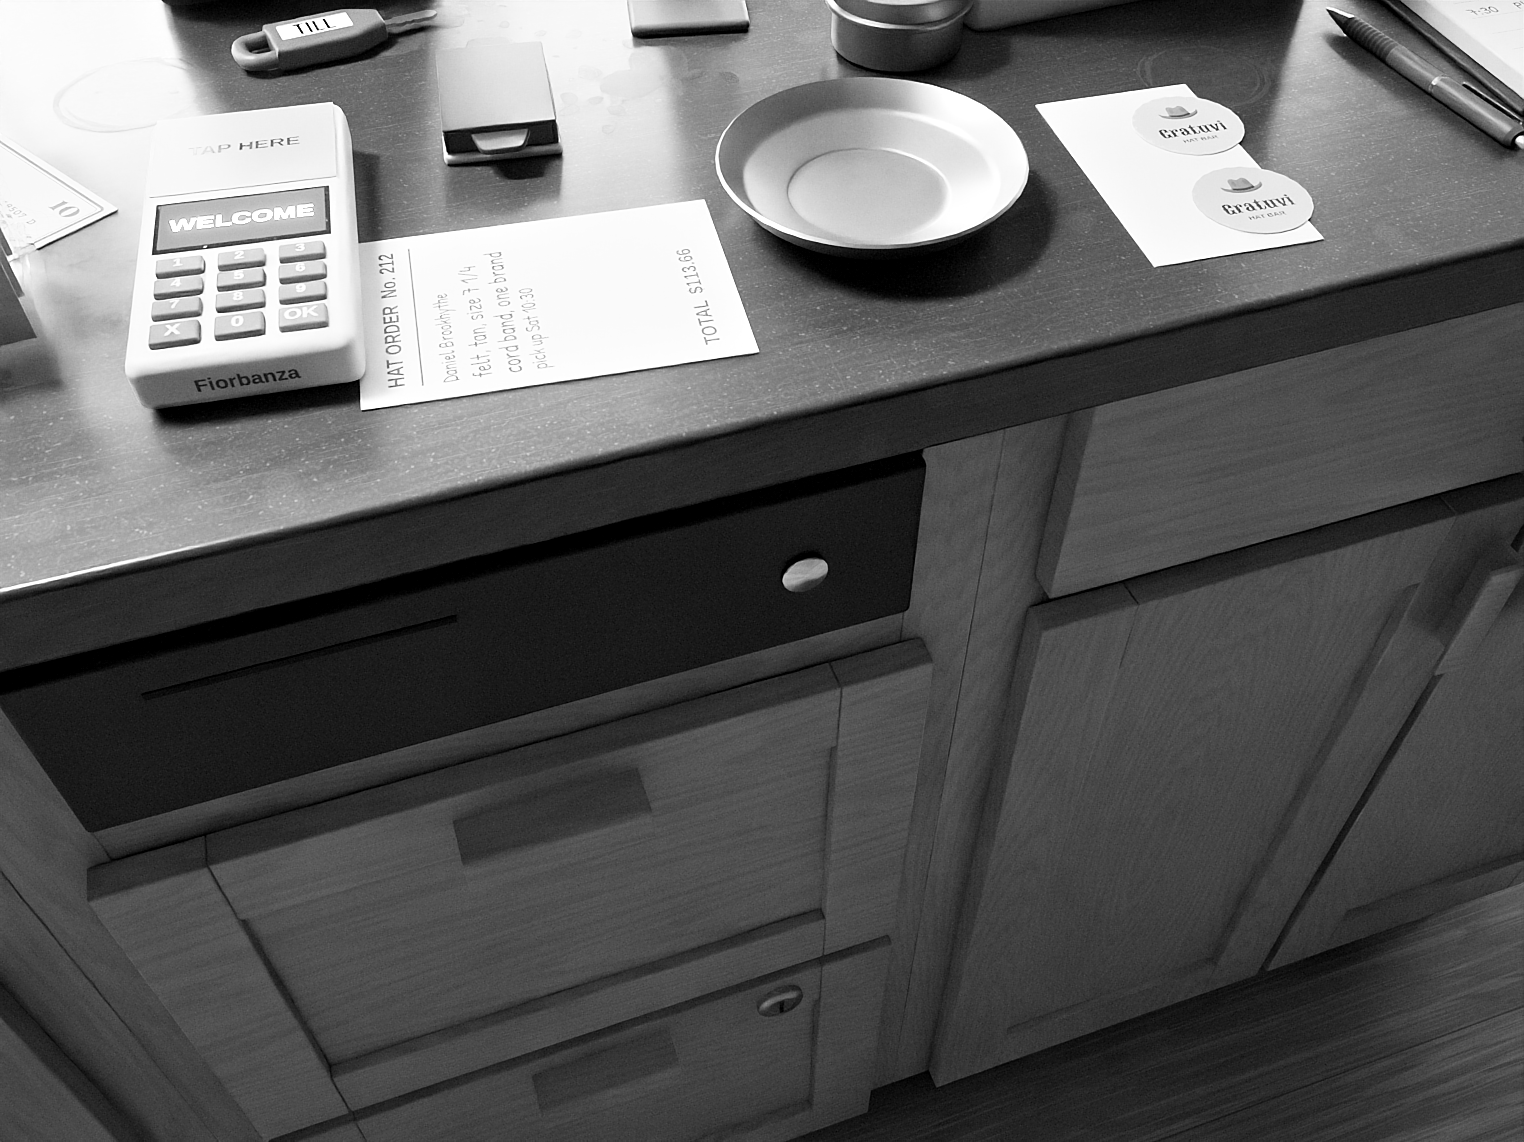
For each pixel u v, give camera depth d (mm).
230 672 533
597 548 552
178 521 460
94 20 694
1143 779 875
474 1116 899
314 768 591
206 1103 794
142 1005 702
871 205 578
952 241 537
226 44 679
